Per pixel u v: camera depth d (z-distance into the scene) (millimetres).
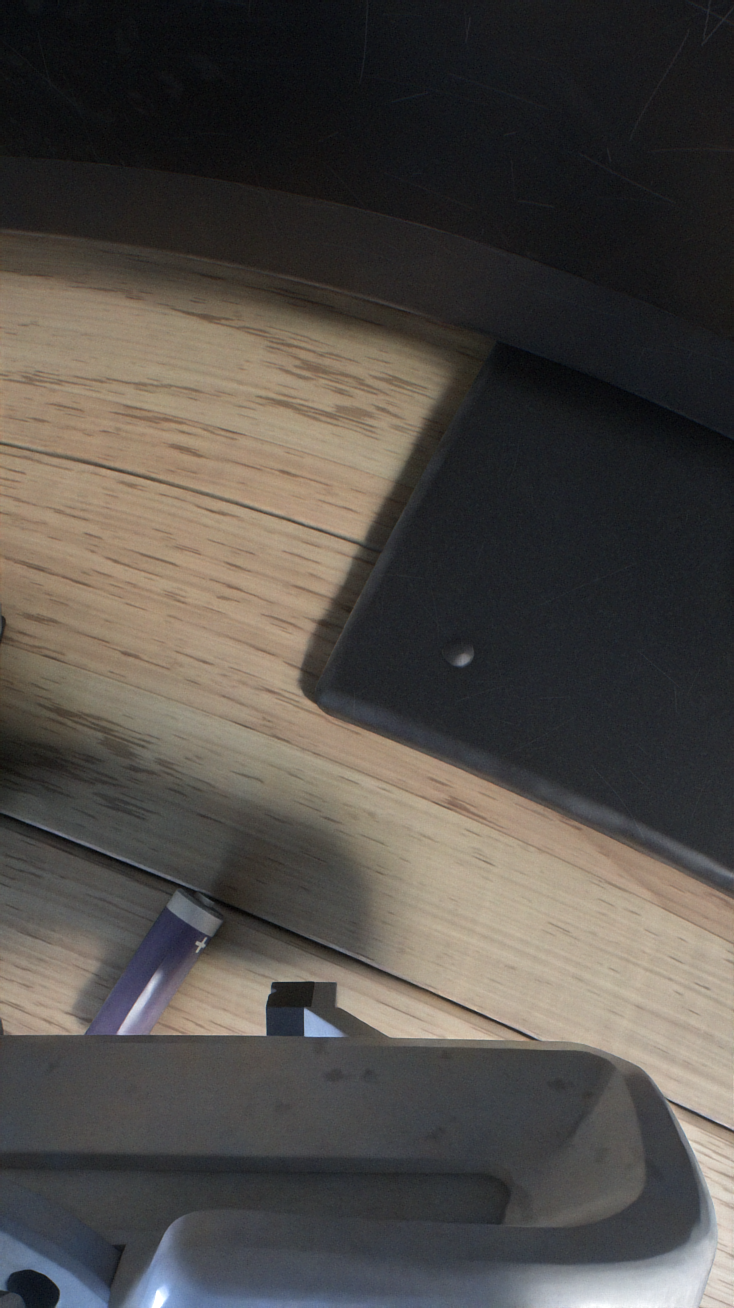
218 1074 123
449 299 123
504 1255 78
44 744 202
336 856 207
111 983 213
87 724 201
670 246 92
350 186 98
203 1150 106
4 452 185
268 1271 73
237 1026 215
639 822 192
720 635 183
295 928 211
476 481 176
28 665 198
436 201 98
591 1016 214
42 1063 123
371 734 202
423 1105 119
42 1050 126
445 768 203
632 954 211
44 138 93
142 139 93
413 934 211
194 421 185
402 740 193
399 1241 78
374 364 182
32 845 206
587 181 85
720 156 72
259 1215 78
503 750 189
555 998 213
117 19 66
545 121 75
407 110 79
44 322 177
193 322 178
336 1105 117
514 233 101
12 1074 119
